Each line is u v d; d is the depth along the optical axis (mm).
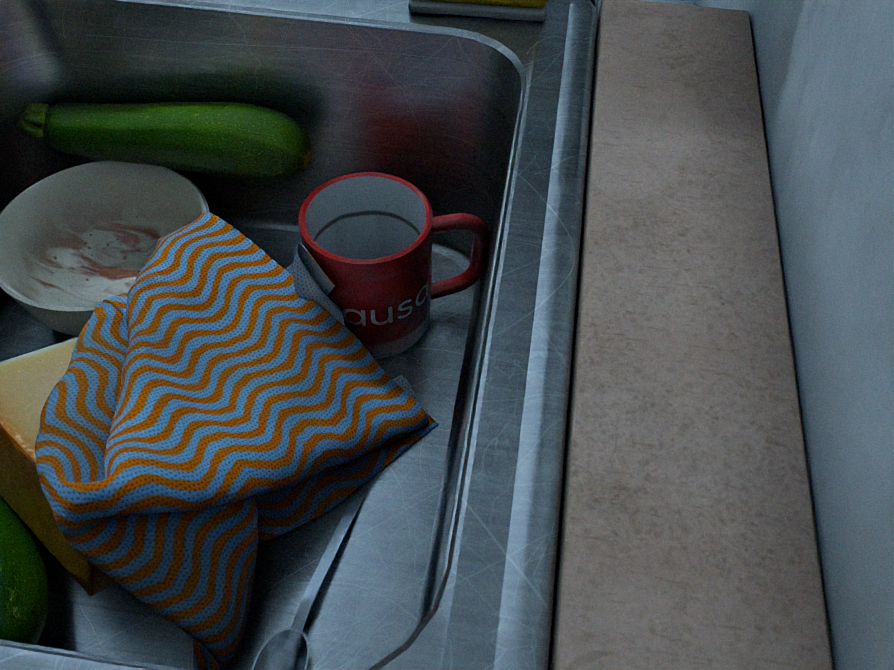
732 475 336
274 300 541
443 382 575
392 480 528
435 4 533
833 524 314
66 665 286
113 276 618
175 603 417
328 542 501
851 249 331
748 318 387
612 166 451
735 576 310
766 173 450
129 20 556
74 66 587
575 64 506
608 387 362
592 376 365
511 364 369
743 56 517
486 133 565
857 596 286
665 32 531
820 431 339
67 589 480
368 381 539
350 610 476
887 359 287
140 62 578
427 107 571
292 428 480
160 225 629
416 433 547
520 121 475
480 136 571
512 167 451
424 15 538
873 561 278
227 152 559
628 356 372
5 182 595
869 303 308
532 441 343
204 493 416
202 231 562
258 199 649
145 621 470
